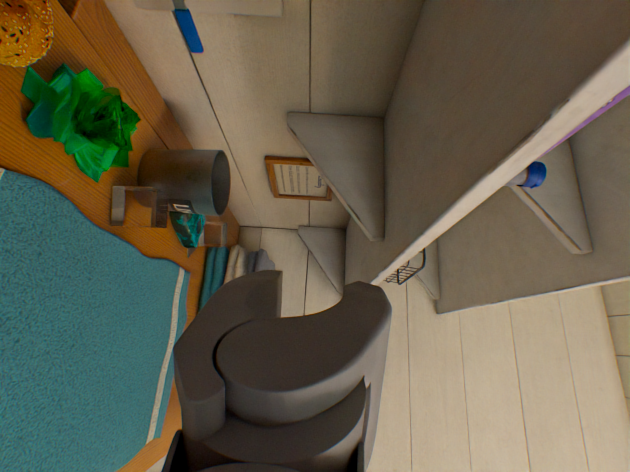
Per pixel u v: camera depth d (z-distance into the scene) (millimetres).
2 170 316
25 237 349
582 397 1172
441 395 1168
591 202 577
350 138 633
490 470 1097
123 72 509
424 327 1242
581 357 1216
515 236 790
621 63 141
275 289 189
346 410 108
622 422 1148
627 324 1183
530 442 1124
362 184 602
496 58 234
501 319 1257
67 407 427
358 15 453
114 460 538
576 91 159
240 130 729
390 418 1143
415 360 1204
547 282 673
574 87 159
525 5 204
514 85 210
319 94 604
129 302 555
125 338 552
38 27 301
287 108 649
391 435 1126
